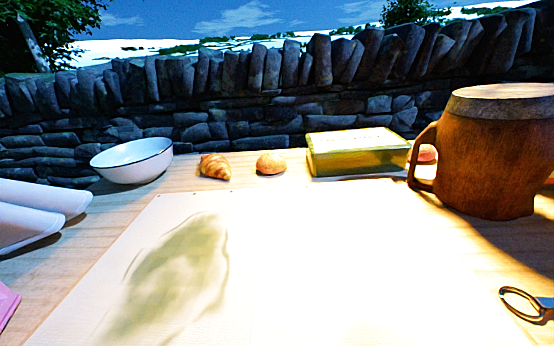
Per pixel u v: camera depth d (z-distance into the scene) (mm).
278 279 223
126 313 206
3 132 1314
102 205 415
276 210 323
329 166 419
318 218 300
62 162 1323
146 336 187
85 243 325
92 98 1127
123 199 428
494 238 266
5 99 1197
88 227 359
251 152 583
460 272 212
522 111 225
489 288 214
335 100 1089
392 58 966
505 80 1013
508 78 1010
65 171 1361
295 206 328
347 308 192
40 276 278
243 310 199
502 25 884
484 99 245
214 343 177
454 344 163
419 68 969
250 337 178
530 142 228
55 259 302
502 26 887
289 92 1098
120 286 233
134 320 198
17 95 1183
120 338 186
